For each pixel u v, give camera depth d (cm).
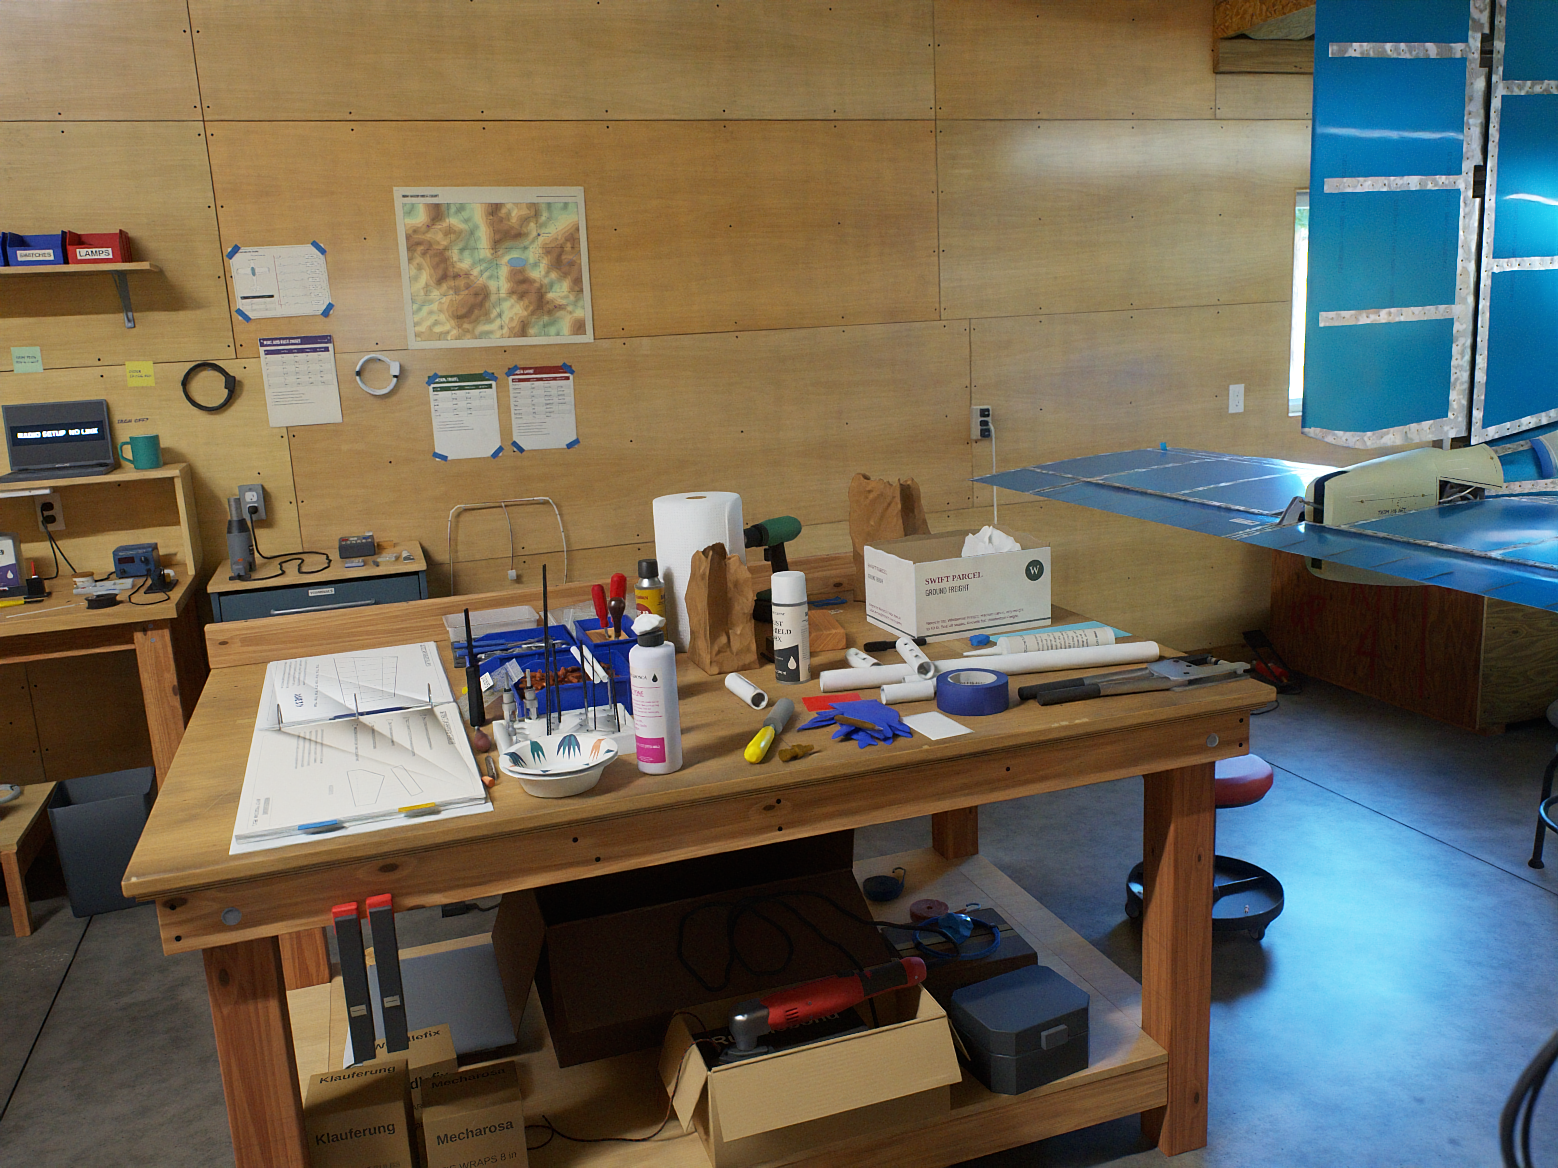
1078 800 403.5
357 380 404.4
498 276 414.4
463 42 398.4
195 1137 254.5
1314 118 254.8
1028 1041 217.4
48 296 374.5
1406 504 272.5
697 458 447.5
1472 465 275.7
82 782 372.3
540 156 412.3
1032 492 347.3
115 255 360.1
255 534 405.0
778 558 277.4
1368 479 270.1
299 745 203.0
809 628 254.0
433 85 397.9
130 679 401.0
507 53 403.1
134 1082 274.8
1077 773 206.4
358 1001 173.6
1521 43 264.2
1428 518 259.6
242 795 181.7
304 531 409.7
